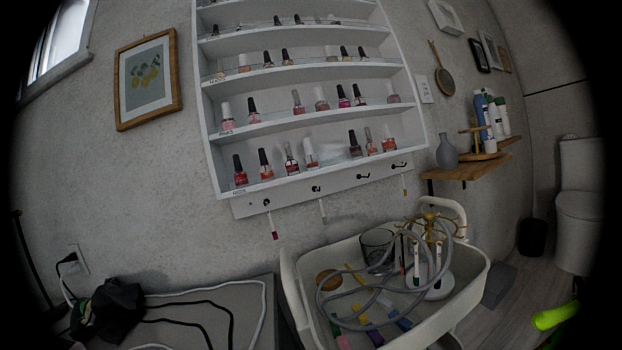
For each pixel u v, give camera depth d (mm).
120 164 315
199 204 368
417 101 385
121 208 318
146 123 328
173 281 353
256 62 370
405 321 186
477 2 641
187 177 359
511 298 492
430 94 494
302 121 343
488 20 664
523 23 535
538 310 345
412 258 351
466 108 554
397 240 433
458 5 573
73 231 272
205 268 373
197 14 273
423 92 484
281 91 386
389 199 472
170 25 319
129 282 320
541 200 765
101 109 289
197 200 366
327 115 340
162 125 339
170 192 350
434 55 509
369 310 249
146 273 335
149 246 338
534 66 602
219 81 291
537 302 378
